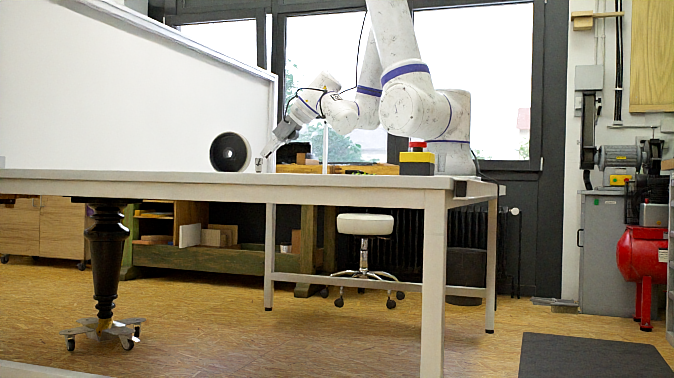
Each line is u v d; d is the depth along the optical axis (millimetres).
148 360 2353
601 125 3827
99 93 2050
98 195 1460
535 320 3261
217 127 2819
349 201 1249
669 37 3682
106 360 2340
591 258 3448
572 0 3890
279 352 2512
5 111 1687
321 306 3494
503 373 2302
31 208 4761
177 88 2496
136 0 4751
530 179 3979
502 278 3908
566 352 2608
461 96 1871
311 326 2991
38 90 1798
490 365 2403
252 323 3023
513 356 2542
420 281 4228
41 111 1811
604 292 3424
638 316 3274
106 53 2078
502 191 2623
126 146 2193
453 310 3475
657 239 3079
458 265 3605
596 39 3821
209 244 4341
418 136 1807
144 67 2282
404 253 4120
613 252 3409
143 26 2223
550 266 3926
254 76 3177
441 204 1186
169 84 2440
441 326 1186
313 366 2330
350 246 4294
